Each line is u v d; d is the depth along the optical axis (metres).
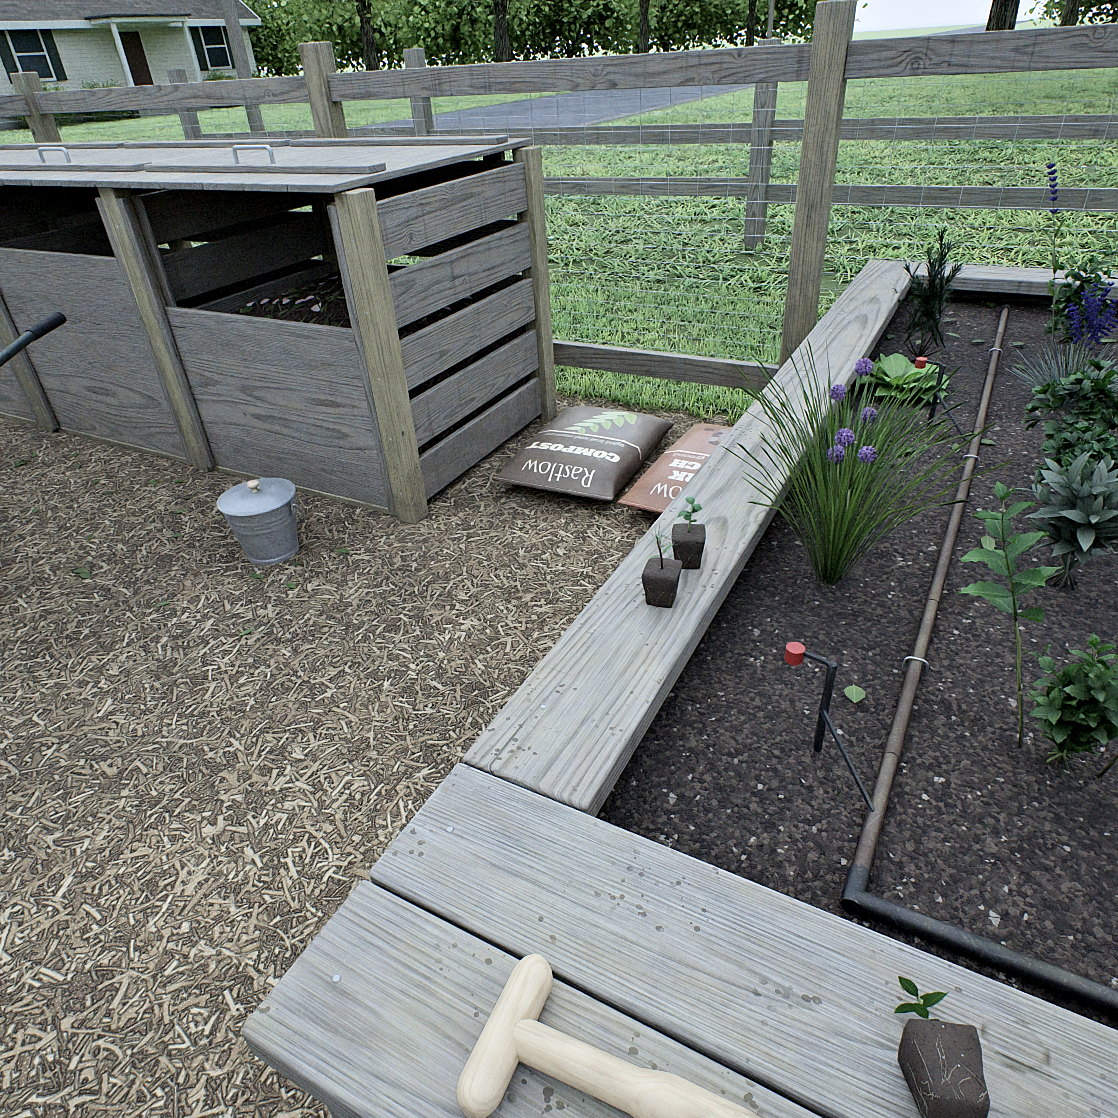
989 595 0.766
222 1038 1.134
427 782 1.511
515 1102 0.514
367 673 1.791
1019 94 13.260
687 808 0.799
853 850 0.742
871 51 2.065
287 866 1.371
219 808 1.488
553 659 0.884
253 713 1.702
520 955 0.603
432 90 2.716
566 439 2.516
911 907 0.695
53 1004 1.191
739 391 3.068
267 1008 0.575
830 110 2.156
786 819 0.776
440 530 2.311
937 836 0.751
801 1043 0.533
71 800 1.527
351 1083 0.529
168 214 2.430
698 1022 0.549
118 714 1.725
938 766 0.822
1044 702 0.758
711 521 1.115
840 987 0.563
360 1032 0.557
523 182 2.484
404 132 5.899
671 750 0.860
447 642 1.868
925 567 1.129
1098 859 0.721
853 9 2.056
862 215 5.607
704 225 5.599
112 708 1.743
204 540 2.344
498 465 2.651
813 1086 0.511
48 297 2.710
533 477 2.404
